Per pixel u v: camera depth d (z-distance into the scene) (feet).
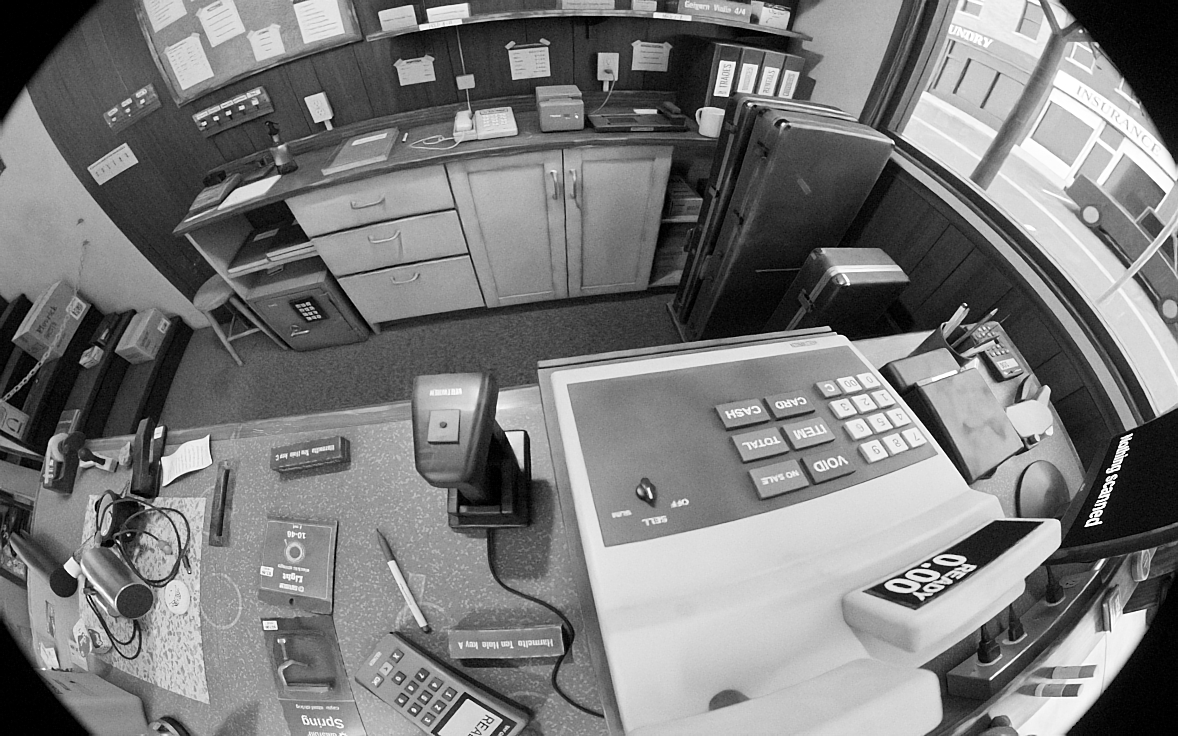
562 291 5.414
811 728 0.275
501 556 1.259
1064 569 0.935
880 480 0.842
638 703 0.509
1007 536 0.500
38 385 3.036
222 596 1.063
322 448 1.396
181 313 5.367
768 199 2.910
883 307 2.820
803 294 2.913
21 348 2.921
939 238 2.475
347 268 4.258
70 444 1.272
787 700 0.372
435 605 1.146
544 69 3.437
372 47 2.763
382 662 0.944
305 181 3.118
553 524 1.329
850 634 0.548
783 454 0.934
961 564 0.495
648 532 0.808
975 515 0.656
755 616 0.596
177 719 0.640
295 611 1.078
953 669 0.798
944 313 2.620
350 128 3.551
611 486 0.904
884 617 0.462
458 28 2.805
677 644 0.575
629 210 4.286
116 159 2.515
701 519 0.822
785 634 0.568
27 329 2.705
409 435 1.527
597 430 1.032
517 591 1.180
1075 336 1.416
